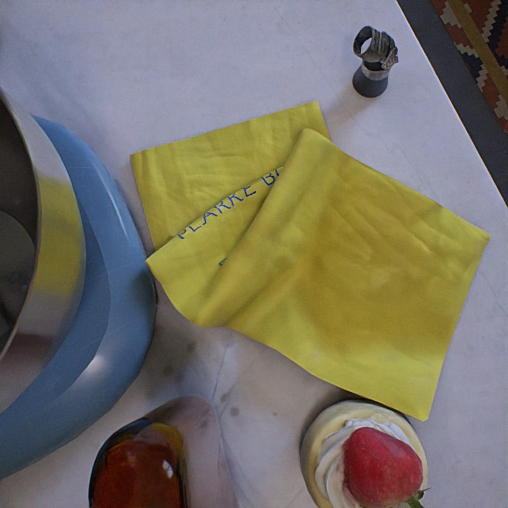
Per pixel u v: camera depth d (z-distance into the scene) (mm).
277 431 404
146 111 446
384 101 441
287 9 455
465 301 414
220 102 445
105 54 454
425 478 361
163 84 449
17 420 376
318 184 406
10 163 364
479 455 397
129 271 393
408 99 440
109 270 390
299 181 384
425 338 409
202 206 426
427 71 443
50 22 460
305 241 412
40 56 456
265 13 456
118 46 455
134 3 461
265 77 447
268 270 392
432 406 403
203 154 434
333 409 384
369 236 395
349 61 447
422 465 362
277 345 398
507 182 1352
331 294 406
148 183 429
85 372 380
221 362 413
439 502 393
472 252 405
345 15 453
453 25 1415
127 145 442
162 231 423
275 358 412
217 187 429
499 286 415
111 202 404
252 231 378
